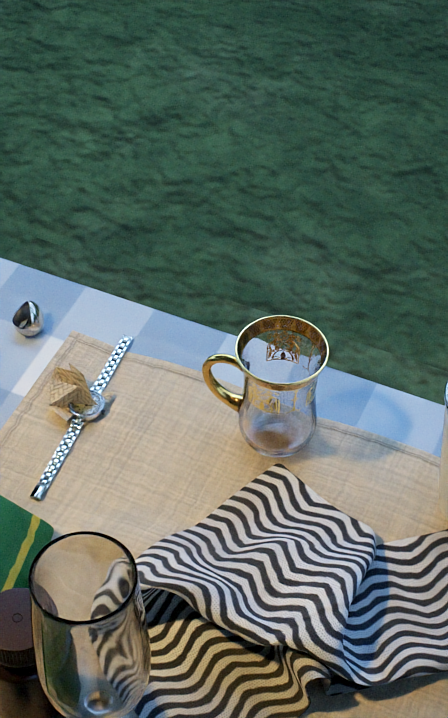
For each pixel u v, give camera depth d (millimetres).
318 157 2395
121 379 1022
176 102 2492
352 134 2438
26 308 1061
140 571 879
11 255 2182
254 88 2522
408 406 1010
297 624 838
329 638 828
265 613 858
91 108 2478
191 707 844
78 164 2375
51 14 2672
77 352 1039
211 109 2480
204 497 952
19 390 1015
